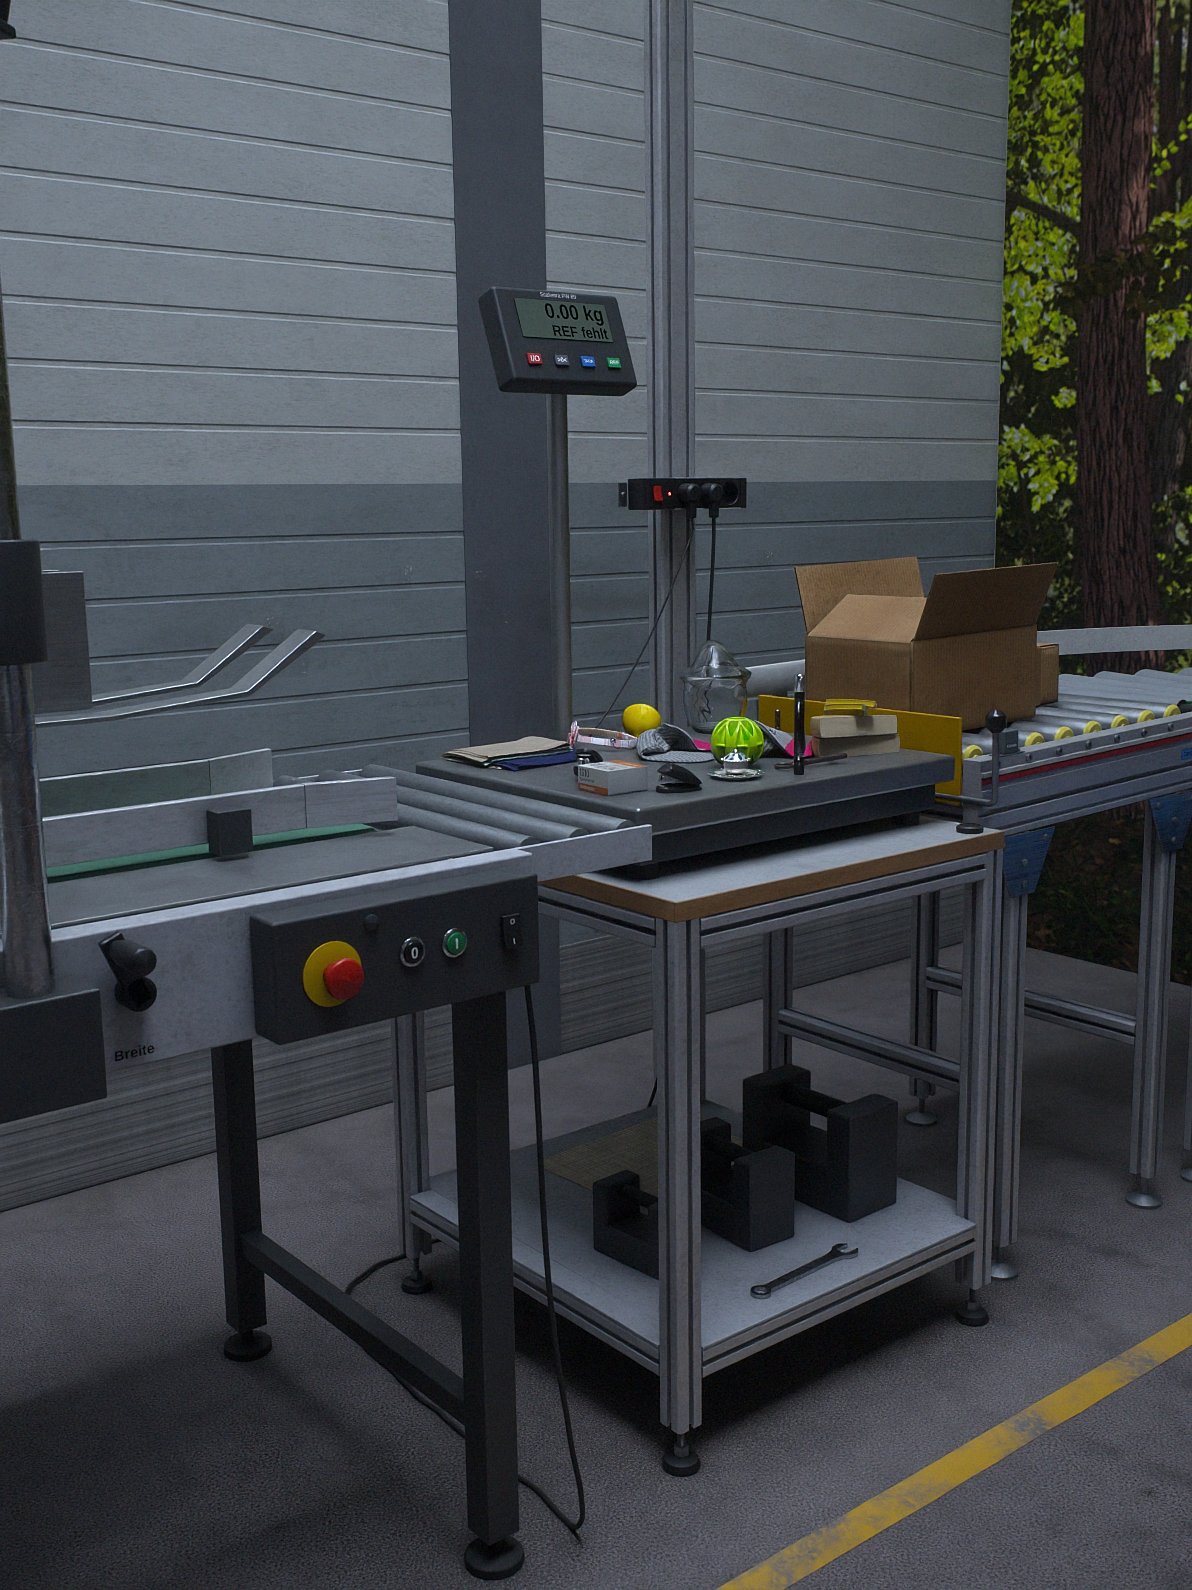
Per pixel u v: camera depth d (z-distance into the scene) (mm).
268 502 2968
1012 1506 1954
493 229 3194
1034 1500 1965
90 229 2703
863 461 3945
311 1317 2436
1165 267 3826
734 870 2051
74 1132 2884
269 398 2943
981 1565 1848
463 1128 1766
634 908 1952
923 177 3950
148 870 1676
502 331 2338
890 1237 2305
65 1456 2089
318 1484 2020
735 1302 2125
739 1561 1861
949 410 4120
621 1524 1931
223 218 2845
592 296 2456
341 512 3065
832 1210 2372
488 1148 1758
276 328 2934
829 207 3765
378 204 3032
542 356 2369
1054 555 4161
